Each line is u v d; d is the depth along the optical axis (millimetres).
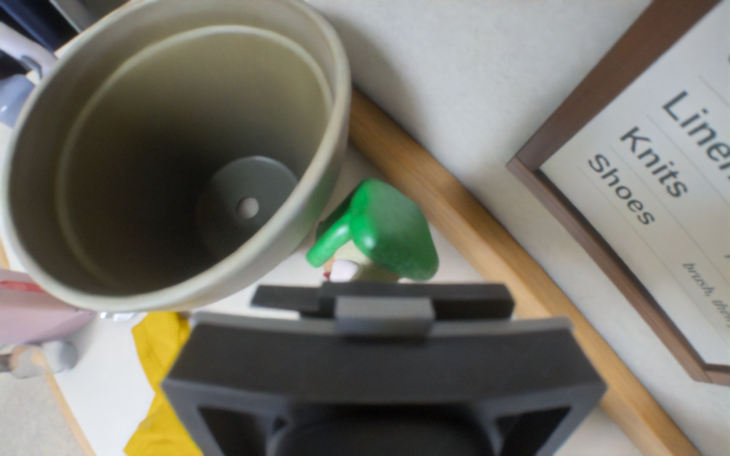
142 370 303
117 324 316
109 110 223
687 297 149
